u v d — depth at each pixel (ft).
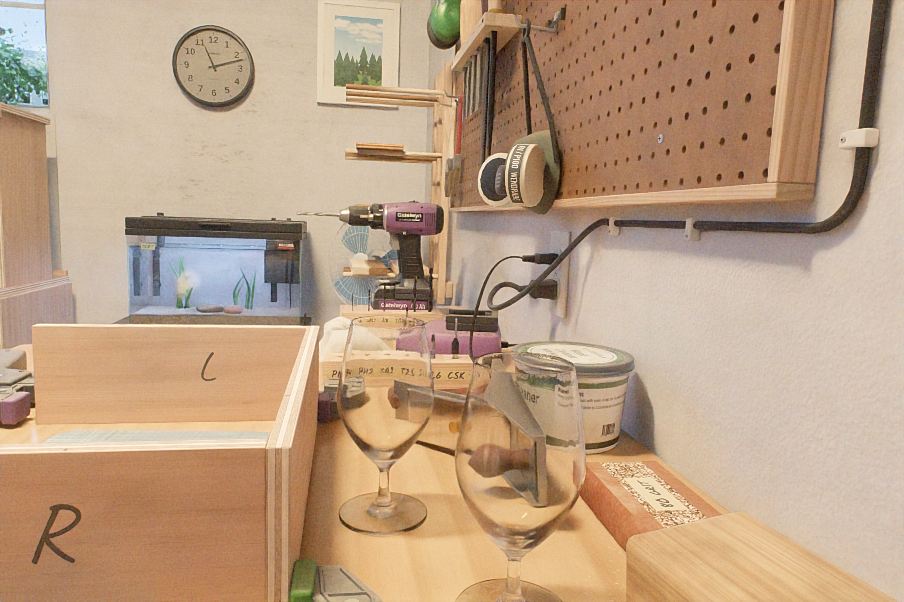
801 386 1.299
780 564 0.911
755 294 1.448
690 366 1.714
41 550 0.944
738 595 0.842
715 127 1.480
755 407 1.442
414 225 4.028
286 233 6.330
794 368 1.320
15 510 0.931
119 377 1.955
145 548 0.970
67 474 0.937
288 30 7.024
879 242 1.115
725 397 1.556
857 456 1.155
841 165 1.203
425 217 4.024
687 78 1.605
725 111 1.442
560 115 2.554
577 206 2.320
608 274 2.255
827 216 1.236
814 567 0.901
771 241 1.397
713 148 1.487
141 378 1.966
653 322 1.923
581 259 2.514
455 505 1.489
